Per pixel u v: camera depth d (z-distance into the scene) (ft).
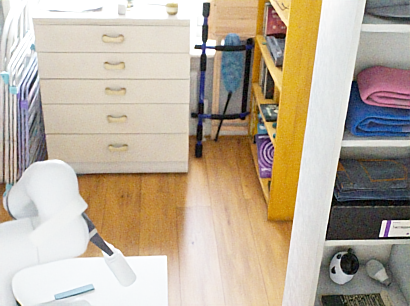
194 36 11.814
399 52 5.550
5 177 10.466
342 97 4.726
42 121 10.862
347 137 5.019
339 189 5.293
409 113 5.042
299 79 8.610
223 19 11.037
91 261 5.260
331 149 5.029
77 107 10.117
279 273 8.755
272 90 10.657
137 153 10.671
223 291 8.384
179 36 9.626
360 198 5.383
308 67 8.525
